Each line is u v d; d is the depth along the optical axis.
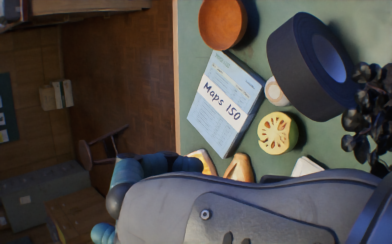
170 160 0.158
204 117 0.697
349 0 0.407
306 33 0.371
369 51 0.406
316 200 0.070
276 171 0.606
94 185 4.038
